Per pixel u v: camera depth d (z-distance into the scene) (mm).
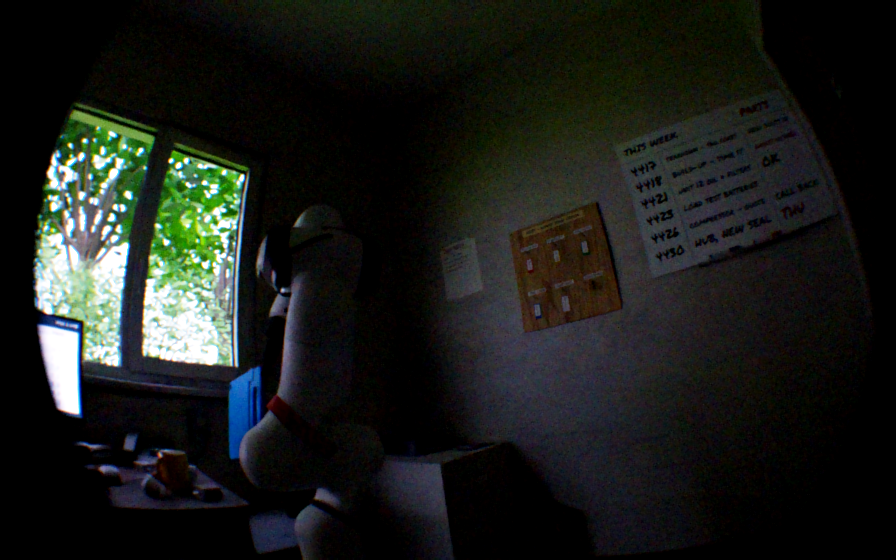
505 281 1795
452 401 1842
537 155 1810
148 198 1132
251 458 440
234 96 1570
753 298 1127
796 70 873
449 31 1822
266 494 1207
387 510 1316
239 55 1619
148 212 1125
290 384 502
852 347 802
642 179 1469
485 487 1369
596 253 1540
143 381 974
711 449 1103
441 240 2069
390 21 1696
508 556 1334
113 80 967
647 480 1224
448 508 1174
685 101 1390
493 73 2077
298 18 1536
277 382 1450
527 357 1657
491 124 2014
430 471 1236
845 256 877
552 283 1636
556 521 1396
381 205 2317
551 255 1662
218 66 1496
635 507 1217
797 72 872
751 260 1153
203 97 1410
